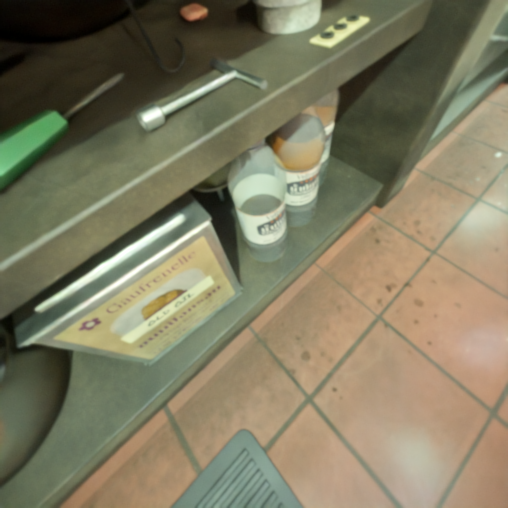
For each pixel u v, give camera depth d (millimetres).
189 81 260
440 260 528
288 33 294
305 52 263
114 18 364
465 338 446
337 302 507
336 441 393
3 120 263
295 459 387
